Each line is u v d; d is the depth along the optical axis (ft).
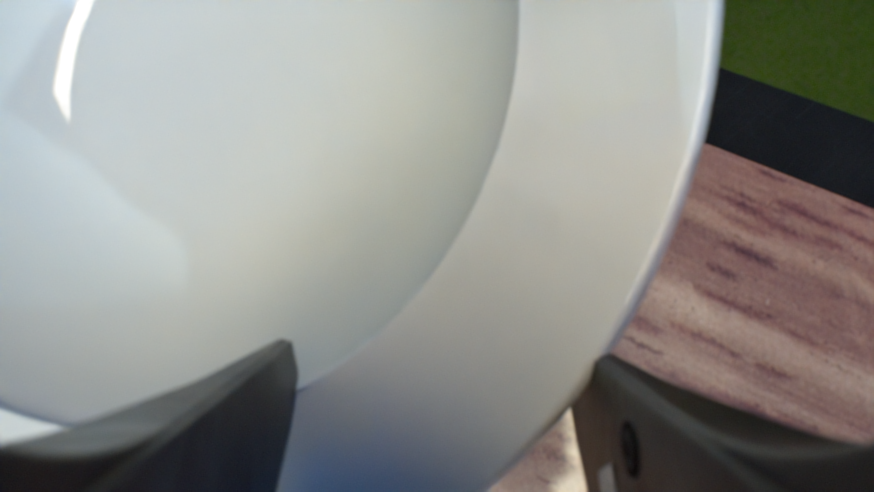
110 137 0.719
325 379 0.489
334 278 0.640
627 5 0.426
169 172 0.714
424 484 0.439
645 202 0.414
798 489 0.209
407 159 0.650
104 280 0.676
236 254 0.694
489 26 0.559
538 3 0.458
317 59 0.692
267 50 0.702
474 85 0.583
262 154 0.703
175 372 0.602
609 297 0.416
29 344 0.605
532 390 0.427
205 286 0.681
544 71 0.456
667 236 0.412
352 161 0.682
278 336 0.614
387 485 0.448
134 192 0.715
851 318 1.382
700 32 0.403
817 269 1.409
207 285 0.681
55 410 0.550
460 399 0.446
